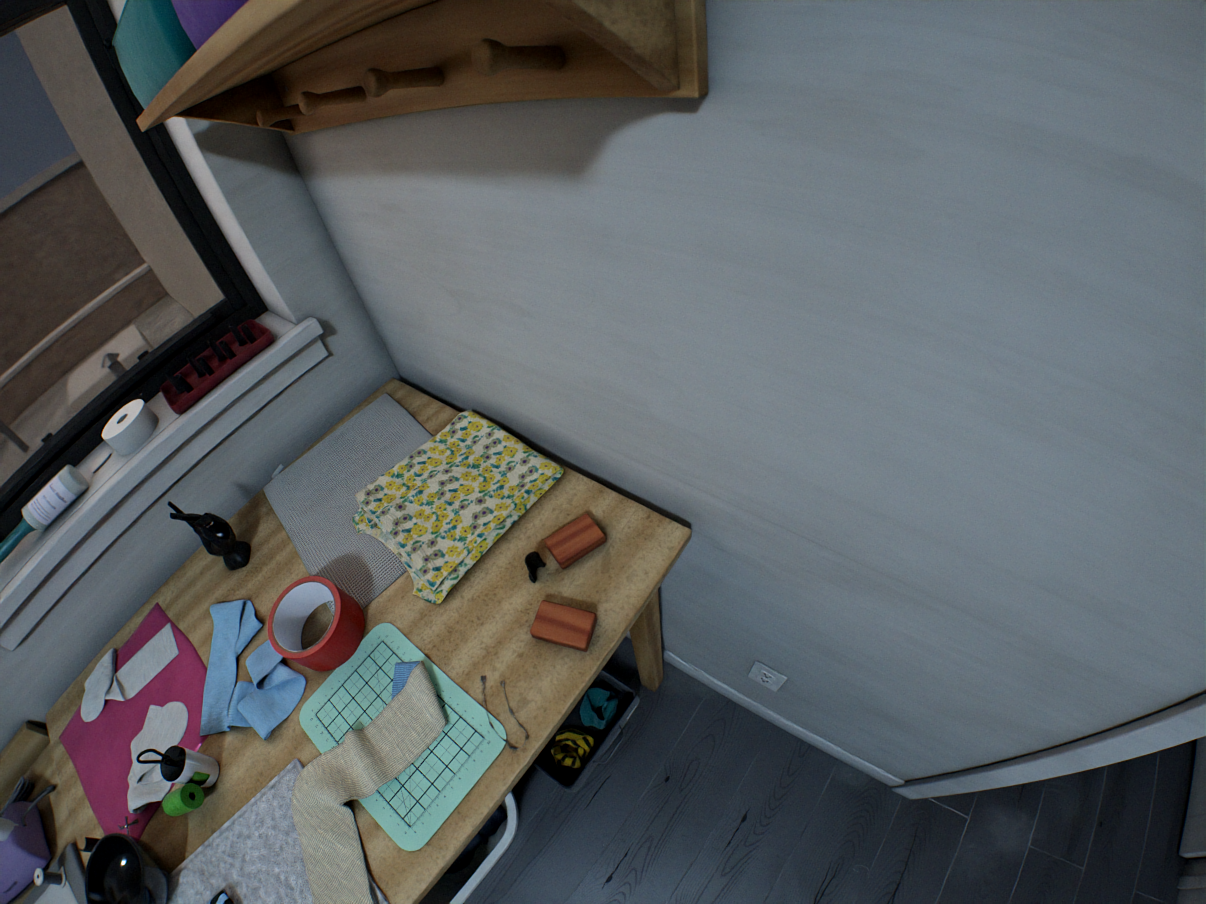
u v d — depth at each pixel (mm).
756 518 556
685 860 916
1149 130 128
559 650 532
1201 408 178
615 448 644
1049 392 248
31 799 430
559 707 488
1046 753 475
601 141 333
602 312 473
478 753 460
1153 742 319
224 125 515
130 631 597
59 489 501
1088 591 309
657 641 928
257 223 622
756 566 632
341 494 738
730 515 585
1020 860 734
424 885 372
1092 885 626
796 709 944
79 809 398
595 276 443
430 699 491
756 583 664
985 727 543
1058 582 328
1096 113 141
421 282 650
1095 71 130
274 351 706
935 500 370
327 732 484
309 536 686
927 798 898
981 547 366
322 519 705
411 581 616
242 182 575
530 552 579
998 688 471
